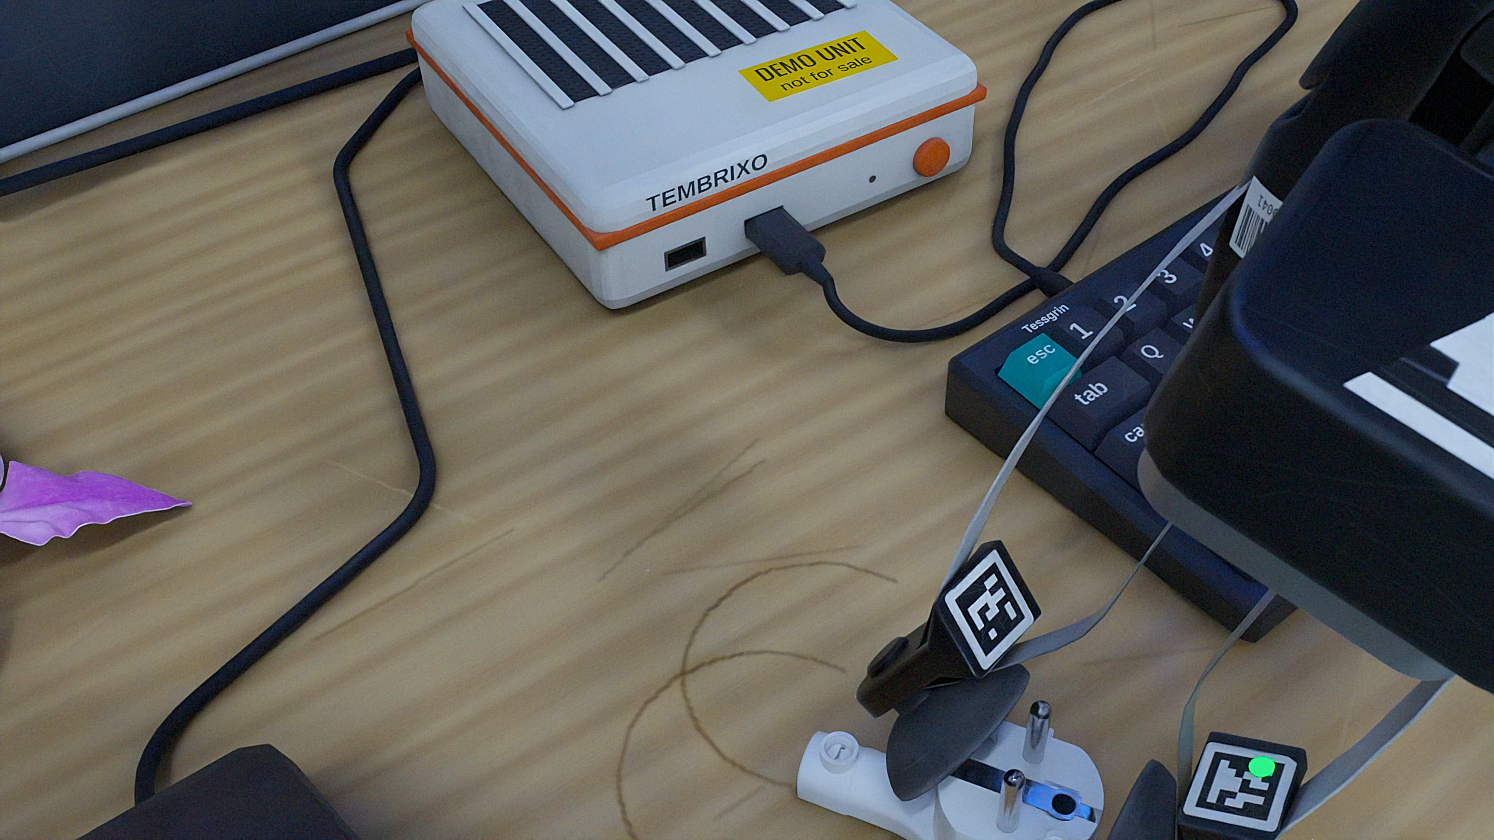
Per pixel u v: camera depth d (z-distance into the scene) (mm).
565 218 490
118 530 444
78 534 444
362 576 429
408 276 524
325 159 575
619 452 461
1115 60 608
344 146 571
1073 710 391
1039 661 402
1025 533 434
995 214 539
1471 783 373
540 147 492
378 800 378
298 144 582
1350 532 157
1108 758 381
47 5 569
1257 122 575
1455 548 150
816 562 428
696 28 536
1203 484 165
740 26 535
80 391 487
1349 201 166
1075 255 522
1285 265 159
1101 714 390
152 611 422
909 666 321
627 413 473
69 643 415
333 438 469
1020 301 505
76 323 511
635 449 462
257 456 464
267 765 314
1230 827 296
